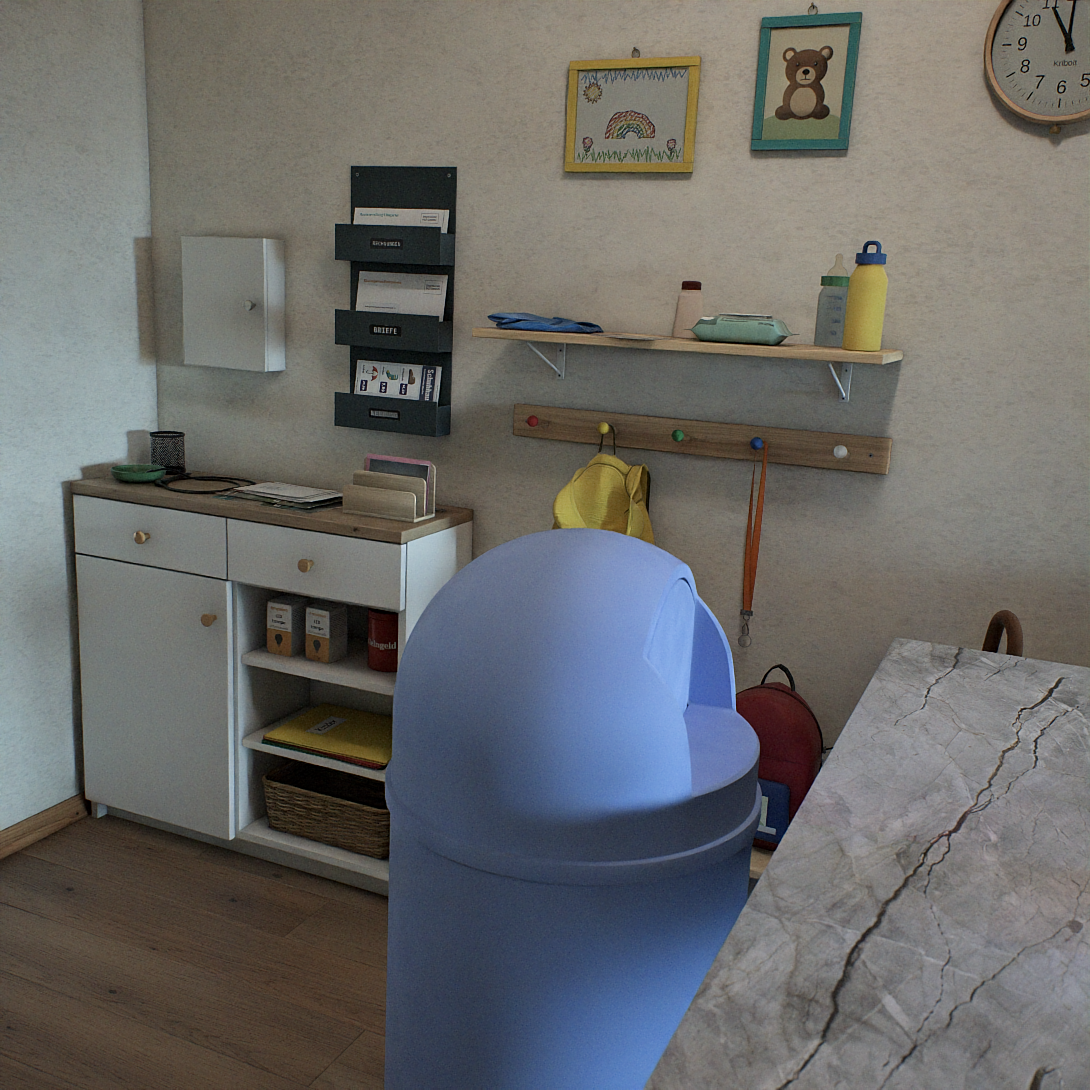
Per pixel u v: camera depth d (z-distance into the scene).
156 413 3.000
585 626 1.270
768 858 2.248
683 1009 1.347
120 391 2.881
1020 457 2.151
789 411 2.314
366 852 2.641
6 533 2.634
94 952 2.376
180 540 2.630
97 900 2.566
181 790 2.769
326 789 2.920
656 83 2.298
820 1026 0.878
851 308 2.077
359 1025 2.180
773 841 2.237
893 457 2.245
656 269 2.376
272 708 2.794
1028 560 2.177
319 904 2.584
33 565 2.713
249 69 2.699
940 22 2.080
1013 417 2.143
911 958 0.974
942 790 1.305
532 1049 1.315
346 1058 2.090
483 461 2.626
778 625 2.403
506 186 2.482
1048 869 1.138
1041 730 1.503
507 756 1.252
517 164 2.463
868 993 0.922
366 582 2.435
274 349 2.761
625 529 2.439
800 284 2.260
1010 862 1.148
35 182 2.583
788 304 2.277
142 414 2.957
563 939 1.282
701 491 2.421
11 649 2.690
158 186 2.869
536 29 2.393
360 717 2.803
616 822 1.255
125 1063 2.057
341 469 2.794
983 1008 0.912
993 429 2.161
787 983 0.929
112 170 2.771
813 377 2.282
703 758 1.379
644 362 2.422
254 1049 2.104
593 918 1.277
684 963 1.332
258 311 2.717
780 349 2.080
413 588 2.445
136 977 2.299
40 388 2.665
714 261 2.323
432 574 2.511
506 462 2.602
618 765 1.242
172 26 2.766
